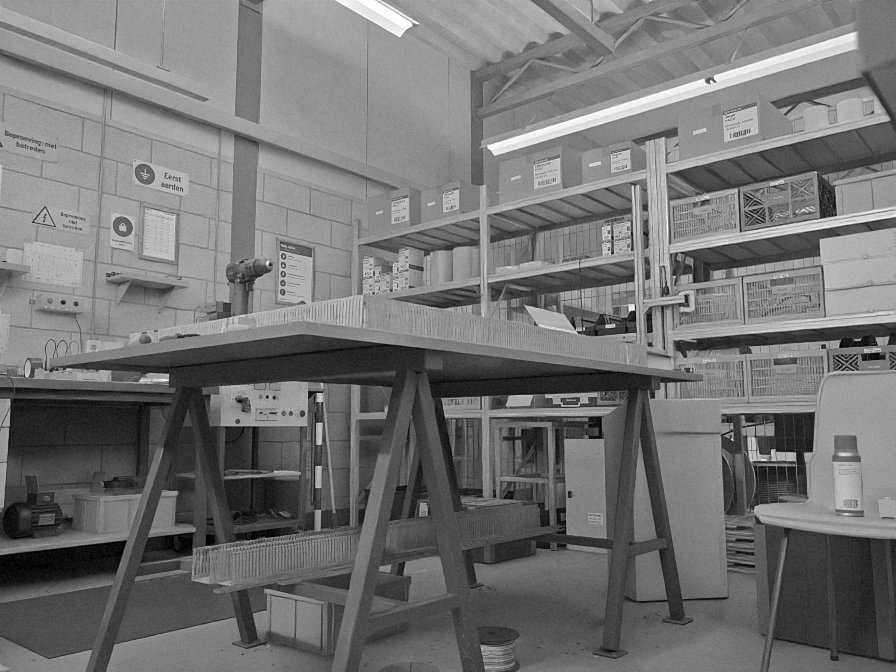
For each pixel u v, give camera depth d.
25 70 3.905
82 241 4.058
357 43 5.821
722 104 3.755
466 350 1.720
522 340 1.979
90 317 4.056
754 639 2.414
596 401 4.110
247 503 4.712
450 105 6.662
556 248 5.115
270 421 4.171
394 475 1.595
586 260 4.150
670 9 5.795
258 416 4.099
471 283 4.672
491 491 4.450
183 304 4.489
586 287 4.791
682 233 3.825
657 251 3.878
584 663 2.174
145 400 3.550
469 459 6.446
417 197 5.212
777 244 3.821
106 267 4.147
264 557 1.905
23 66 3.899
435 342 1.639
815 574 2.333
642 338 3.811
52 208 3.947
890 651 2.162
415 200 5.192
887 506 1.774
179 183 4.532
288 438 4.998
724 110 3.745
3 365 3.430
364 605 1.499
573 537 2.646
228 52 4.890
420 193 5.242
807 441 4.216
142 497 2.161
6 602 2.954
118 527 3.544
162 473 2.183
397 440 1.611
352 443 5.239
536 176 4.460
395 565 2.898
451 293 5.155
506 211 4.572
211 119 4.681
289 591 1.874
